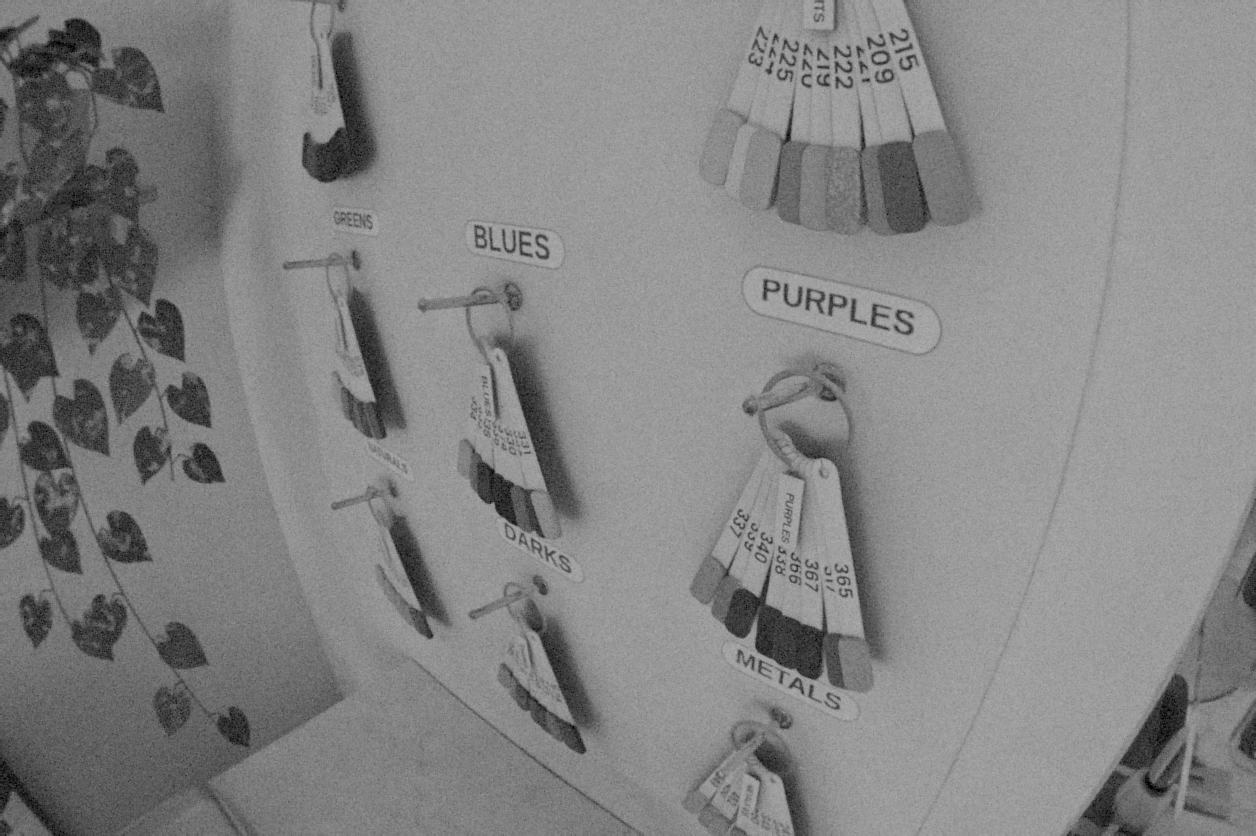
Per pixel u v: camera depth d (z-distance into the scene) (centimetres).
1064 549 25.3
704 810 42.3
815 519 27.9
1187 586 22.0
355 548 76.2
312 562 92.4
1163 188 18.4
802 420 29.4
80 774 70.3
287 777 59.1
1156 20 16.0
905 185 20.5
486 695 66.9
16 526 42.7
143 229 49.4
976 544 26.0
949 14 19.3
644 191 30.2
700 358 31.6
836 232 22.9
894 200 20.9
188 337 78.4
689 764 44.5
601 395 36.6
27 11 42.6
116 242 46.9
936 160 19.4
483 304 36.6
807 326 27.6
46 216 45.2
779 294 27.9
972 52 19.4
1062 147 18.8
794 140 23.1
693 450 33.9
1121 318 21.1
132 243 48.4
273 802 55.8
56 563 46.7
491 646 56.7
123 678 77.5
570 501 41.6
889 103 20.0
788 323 28.1
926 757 31.2
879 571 29.4
